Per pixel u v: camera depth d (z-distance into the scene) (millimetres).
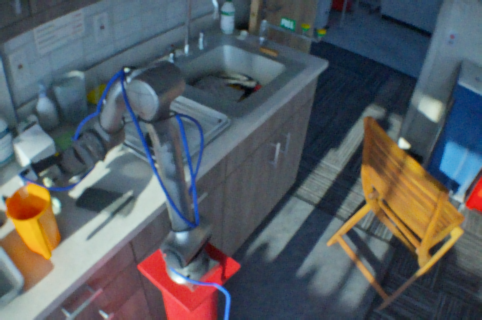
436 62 2296
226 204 1492
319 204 2291
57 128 1205
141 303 1210
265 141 1565
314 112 3045
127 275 1058
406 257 2014
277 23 2139
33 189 821
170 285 807
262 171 1690
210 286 816
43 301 733
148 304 1268
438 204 1195
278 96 1453
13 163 1056
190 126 1259
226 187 1420
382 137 1362
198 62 1668
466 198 2234
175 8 1610
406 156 1282
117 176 1062
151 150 1153
